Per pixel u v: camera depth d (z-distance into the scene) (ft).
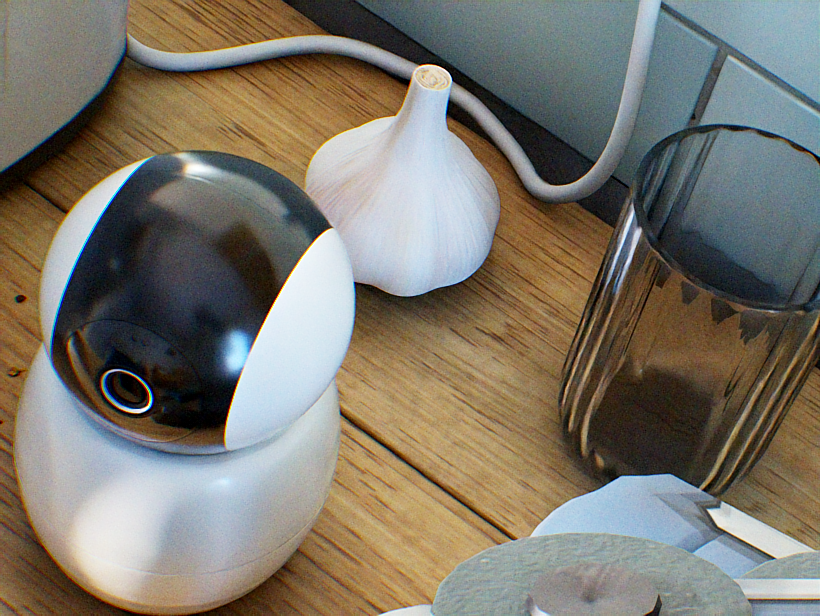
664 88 1.952
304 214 1.399
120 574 1.496
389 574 1.703
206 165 1.384
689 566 0.277
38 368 1.471
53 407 1.445
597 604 0.263
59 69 1.787
